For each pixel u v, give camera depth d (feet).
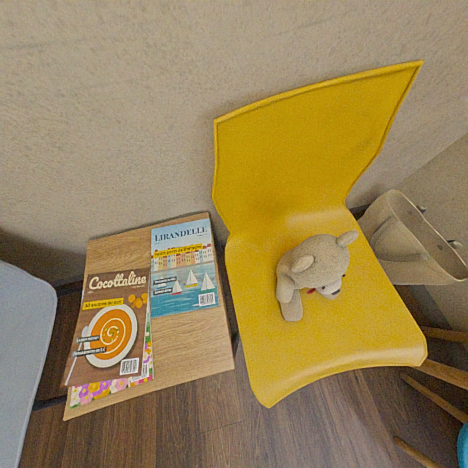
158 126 1.159
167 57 0.879
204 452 2.466
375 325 1.517
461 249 2.256
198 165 1.535
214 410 2.599
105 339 1.676
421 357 1.429
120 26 0.775
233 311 3.032
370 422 2.474
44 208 1.583
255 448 2.446
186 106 1.090
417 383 2.404
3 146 1.096
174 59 0.891
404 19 0.994
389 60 1.146
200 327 1.690
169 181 1.625
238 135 1.013
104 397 1.556
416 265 2.239
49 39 0.777
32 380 1.519
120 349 1.639
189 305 1.747
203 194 1.914
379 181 2.557
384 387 2.584
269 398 1.397
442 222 2.367
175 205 1.973
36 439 2.656
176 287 1.814
